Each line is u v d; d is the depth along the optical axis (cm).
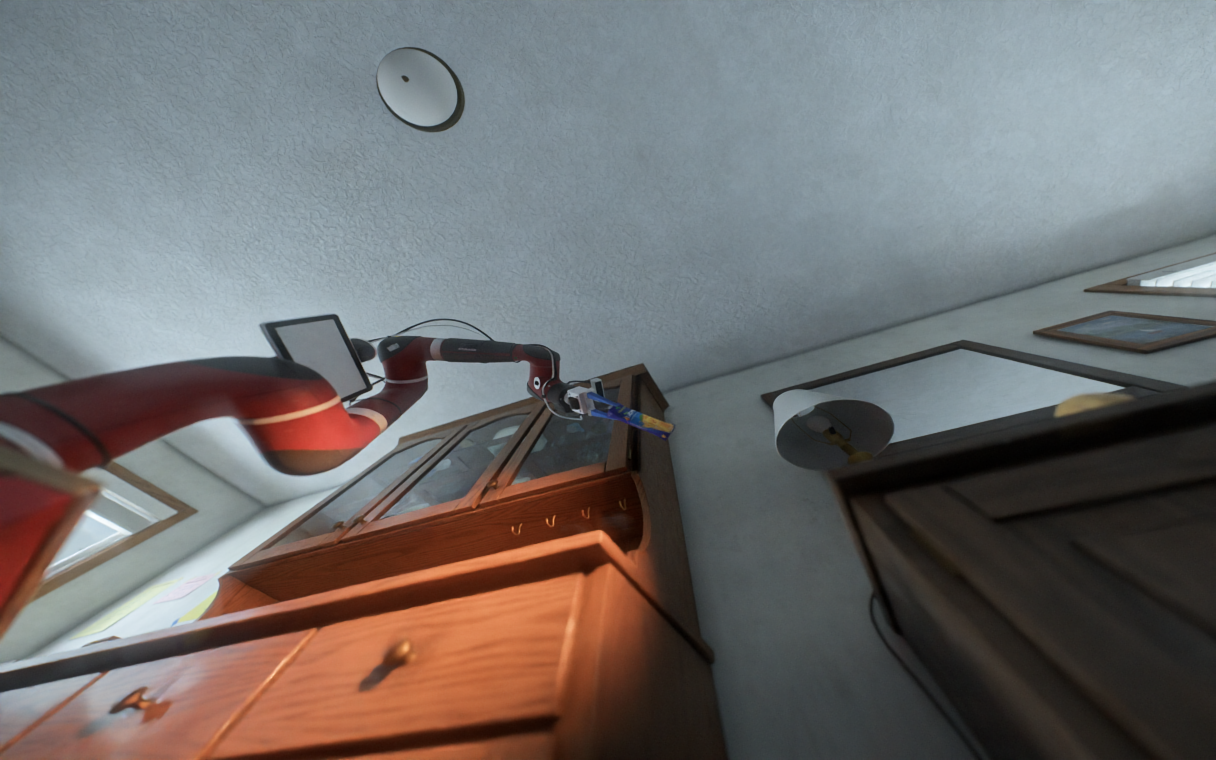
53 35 124.1
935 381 115.6
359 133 137.4
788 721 49.9
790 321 173.6
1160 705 17.8
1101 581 23.9
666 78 128.4
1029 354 110.8
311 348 68.6
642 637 42.7
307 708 37.2
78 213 152.3
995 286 164.3
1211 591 21.3
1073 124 134.0
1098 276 151.4
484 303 170.5
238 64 127.5
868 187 144.9
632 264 160.9
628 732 32.0
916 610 36.5
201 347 183.4
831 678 52.9
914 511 32.7
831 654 55.7
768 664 57.2
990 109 132.0
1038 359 106.8
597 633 36.0
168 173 144.6
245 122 135.9
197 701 43.4
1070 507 28.9
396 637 42.5
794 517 83.6
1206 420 33.5
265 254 160.1
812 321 173.5
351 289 167.7
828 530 77.2
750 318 173.1
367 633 44.8
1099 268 158.7
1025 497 30.5
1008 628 23.8
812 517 81.9
